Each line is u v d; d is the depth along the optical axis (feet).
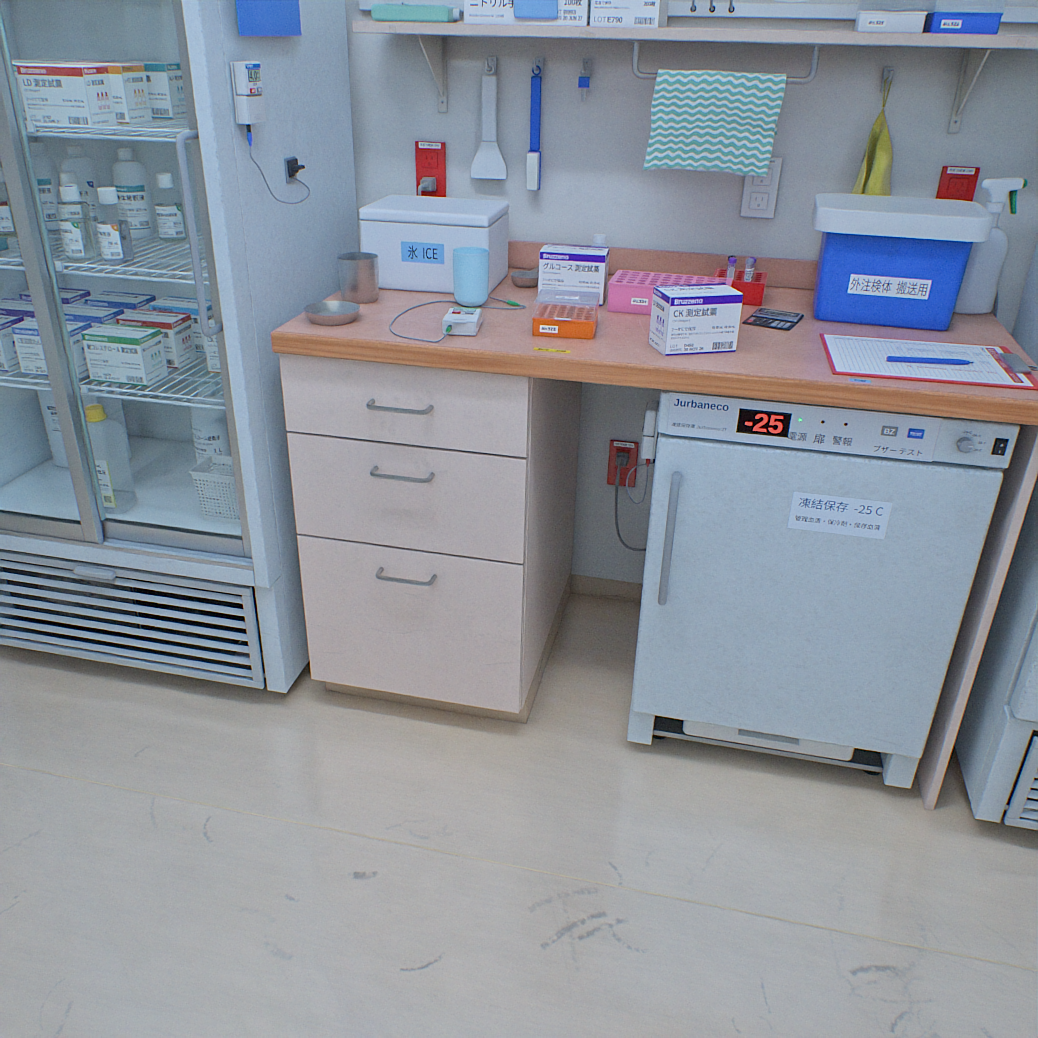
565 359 5.065
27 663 7.183
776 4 5.854
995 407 4.658
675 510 5.249
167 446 7.821
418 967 4.925
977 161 6.043
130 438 7.955
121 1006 4.696
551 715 6.761
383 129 6.810
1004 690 5.480
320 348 5.364
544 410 5.807
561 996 4.793
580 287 6.020
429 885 5.398
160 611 6.549
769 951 5.053
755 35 5.343
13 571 7.070
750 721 5.967
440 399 5.415
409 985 4.831
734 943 5.094
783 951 5.055
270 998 4.751
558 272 6.002
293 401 5.645
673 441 5.236
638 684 6.036
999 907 5.341
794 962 4.996
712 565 5.526
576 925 5.176
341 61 6.271
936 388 4.757
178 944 5.019
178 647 6.679
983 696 5.839
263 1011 4.688
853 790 6.148
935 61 5.850
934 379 4.850
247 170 5.251
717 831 5.808
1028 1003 4.811
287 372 5.565
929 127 6.019
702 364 5.027
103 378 6.209
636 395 7.282
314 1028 4.613
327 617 6.344
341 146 6.438
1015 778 5.529
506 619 6.011
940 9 5.673
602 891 5.384
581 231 6.815
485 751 6.410
